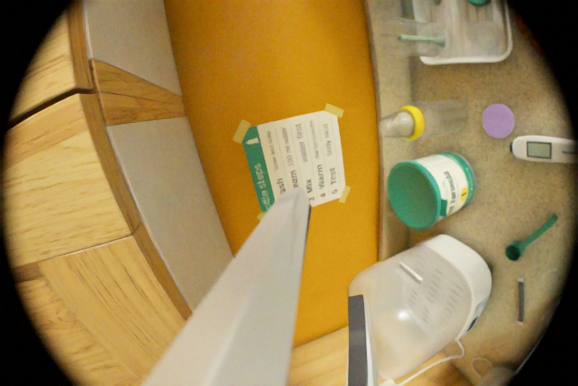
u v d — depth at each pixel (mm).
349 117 455
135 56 140
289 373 585
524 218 277
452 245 416
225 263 347
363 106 456
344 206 528
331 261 577
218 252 316
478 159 349
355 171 504
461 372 448
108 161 88
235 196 438
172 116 241
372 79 440
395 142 488
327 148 457
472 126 343
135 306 107
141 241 102
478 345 394
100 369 119
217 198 428
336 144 461
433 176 339
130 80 126
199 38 323
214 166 406
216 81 357
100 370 119
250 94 382
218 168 410
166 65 253
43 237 78
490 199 342
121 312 105
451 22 294
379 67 415
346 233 559
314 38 378
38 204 73
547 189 228
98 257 92
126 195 99
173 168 199
